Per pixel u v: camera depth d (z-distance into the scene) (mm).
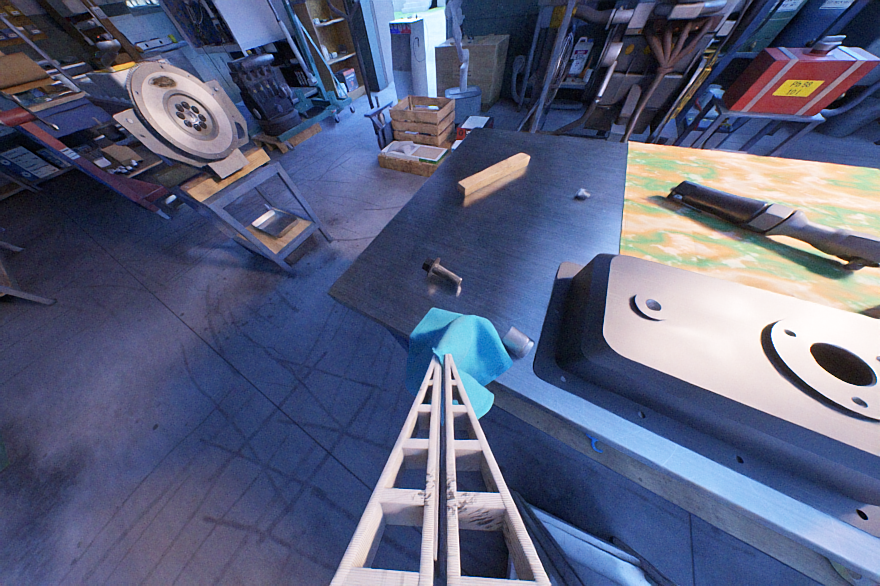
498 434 883
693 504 591
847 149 1684
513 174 457
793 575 620
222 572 733
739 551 655
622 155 458
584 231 347
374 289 322
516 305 285
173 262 1701
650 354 173
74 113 1799
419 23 2405
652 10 981
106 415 1072
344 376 1074
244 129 958
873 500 151
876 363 151
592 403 215
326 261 1542
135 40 3250
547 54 1147
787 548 532
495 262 329
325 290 1394
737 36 933
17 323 1490
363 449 897
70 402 1128
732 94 1011
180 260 1707
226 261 1646
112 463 950
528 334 262
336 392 1035
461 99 2346
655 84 1087
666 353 172
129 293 1552
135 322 1394
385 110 3204
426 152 1993
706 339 175
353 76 3487
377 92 3765
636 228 338
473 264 331
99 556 781
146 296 1518
